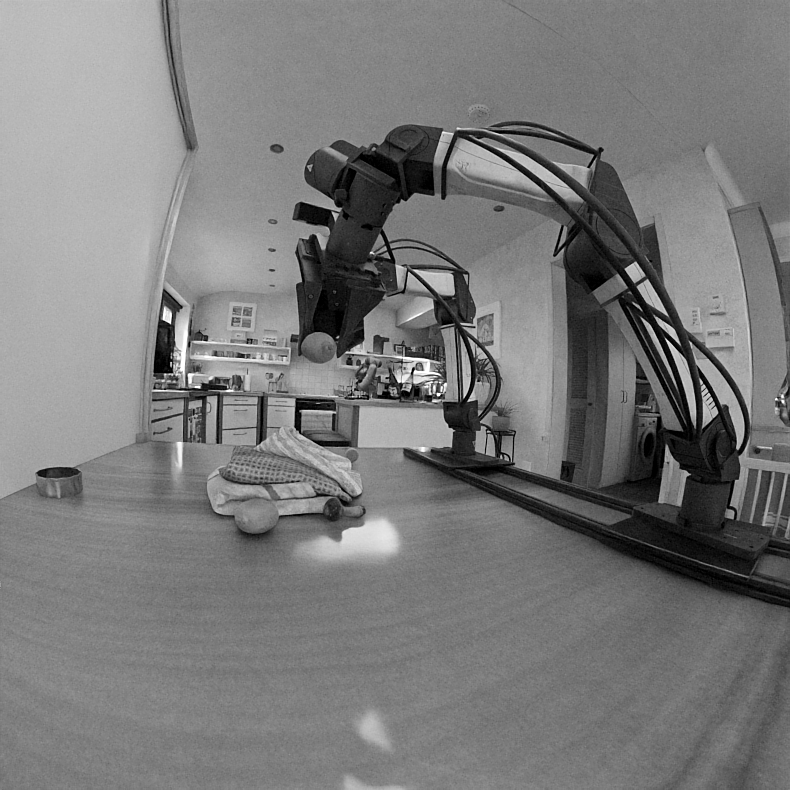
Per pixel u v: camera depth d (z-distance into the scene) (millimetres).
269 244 2884
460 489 611
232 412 3513
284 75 1014
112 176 447
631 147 1174
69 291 410
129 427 736
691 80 547
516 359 2524
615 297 277
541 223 2206
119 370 664
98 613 151
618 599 219
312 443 544
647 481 3395
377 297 413
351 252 370
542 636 189
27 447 316
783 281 1145
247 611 208
